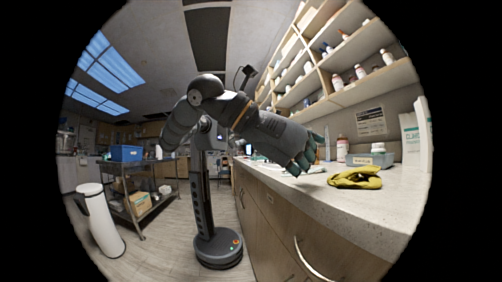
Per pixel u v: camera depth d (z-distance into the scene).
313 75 0.533
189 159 3.904
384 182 0.082
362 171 0.116
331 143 0.640
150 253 0.429
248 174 0.681
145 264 0.268
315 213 0.122
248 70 0.175
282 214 0.243
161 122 3.723
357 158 0.268
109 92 0.953
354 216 0.060
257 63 1.513
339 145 0.461
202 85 0.126
